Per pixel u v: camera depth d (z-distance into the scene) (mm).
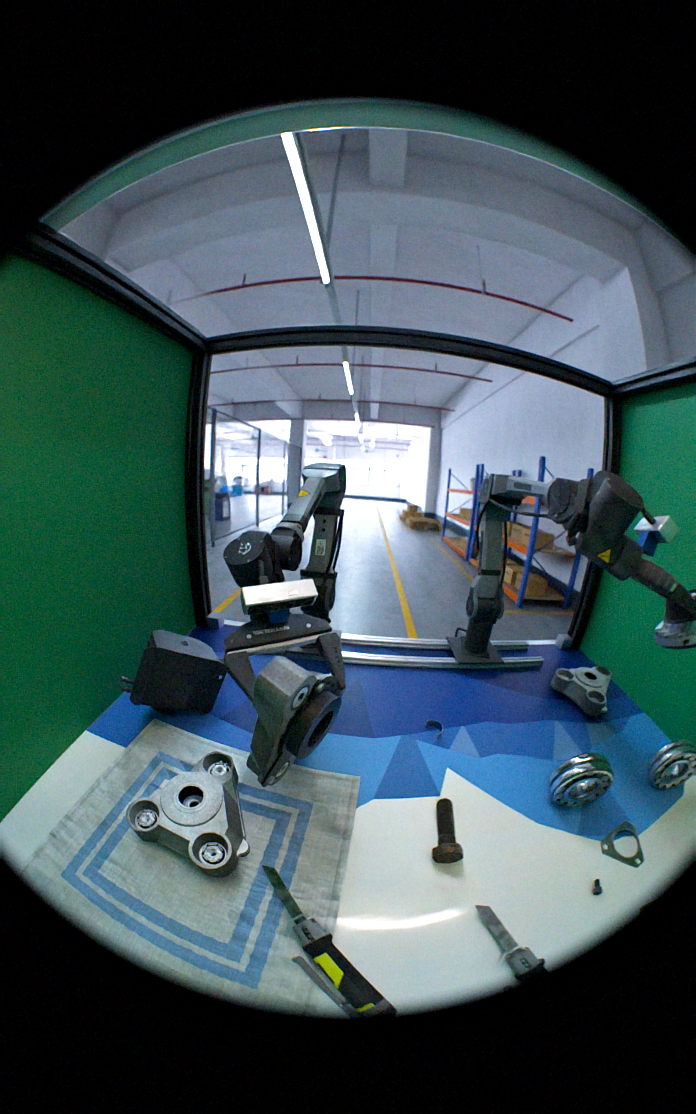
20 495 237
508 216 1145
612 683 536
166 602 632
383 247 1977
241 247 2341
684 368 274
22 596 249
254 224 1511
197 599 758
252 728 451
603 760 254
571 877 158
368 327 550
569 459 3208
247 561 350
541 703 514
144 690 378
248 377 6088
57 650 309
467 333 4469
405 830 282
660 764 226
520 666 653
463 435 8011
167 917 119
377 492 21413
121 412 411
